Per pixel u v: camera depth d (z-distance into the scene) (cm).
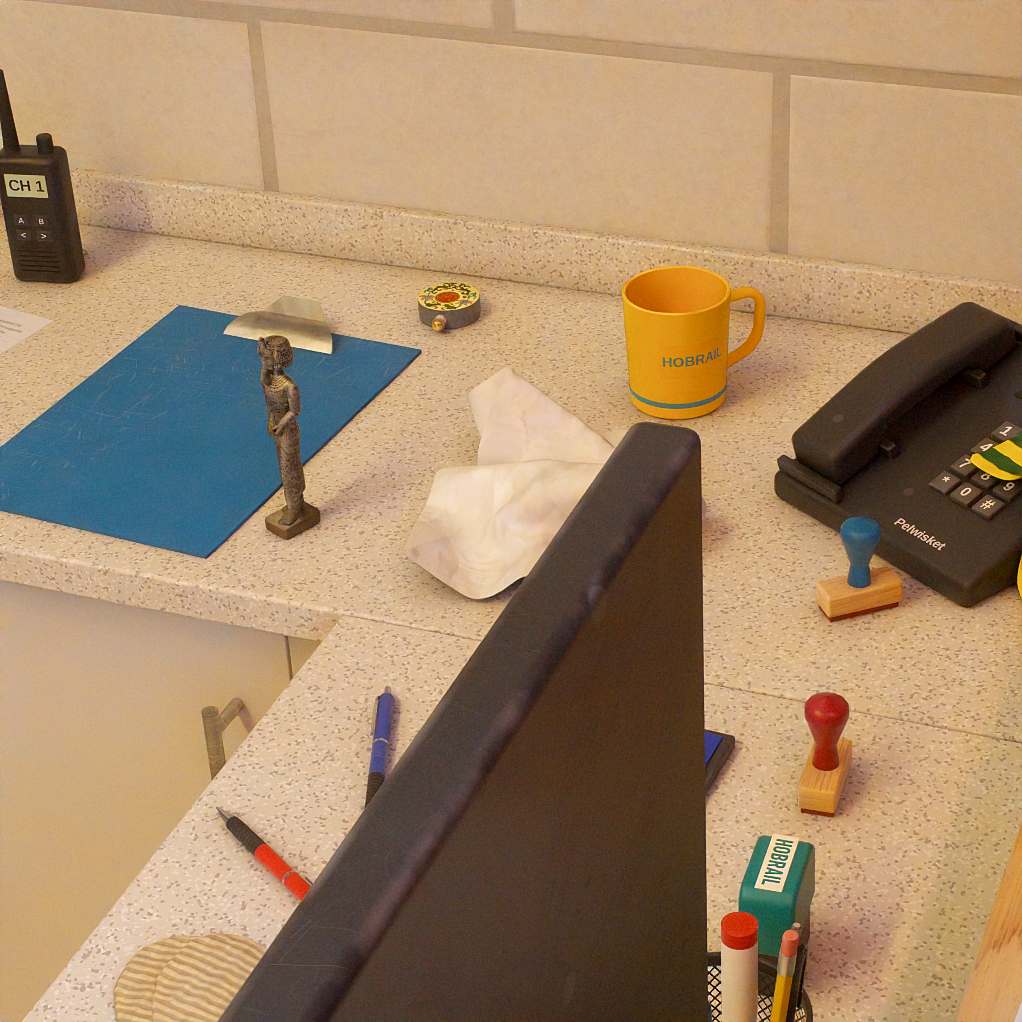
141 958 128.4
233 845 136.8
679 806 87.0
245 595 159.1
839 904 129.8
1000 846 133.1
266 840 137.0
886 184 181.2
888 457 162.3
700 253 188.4
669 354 172.4
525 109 189.7
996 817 135.3
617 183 190.0
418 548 157.7
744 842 134.6
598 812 77.6
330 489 169.9
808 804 135.8
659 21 181.3
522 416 167.9
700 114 184.1
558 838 74.0
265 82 197.9
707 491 166.9
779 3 176.9
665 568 80.4
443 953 65.9
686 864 89.2
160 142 205.0
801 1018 111.4
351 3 190.8
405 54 191.2
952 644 149.8
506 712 68.8
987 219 179.5
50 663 174.2
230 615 160.6
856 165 181.3
